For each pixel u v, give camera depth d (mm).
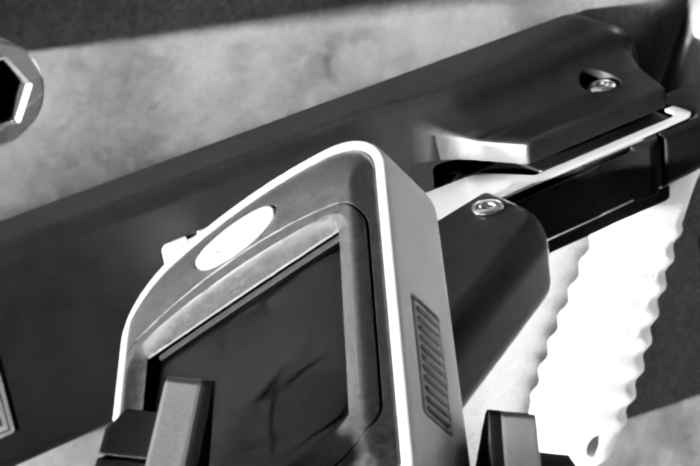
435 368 232
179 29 447
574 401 551
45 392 434
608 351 550
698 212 594
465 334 390
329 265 255
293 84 474
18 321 423
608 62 508
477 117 479
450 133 475
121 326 441
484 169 478
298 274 259
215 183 445
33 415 434
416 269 247
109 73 439
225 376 255
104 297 435
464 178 471
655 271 550
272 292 262
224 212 449
